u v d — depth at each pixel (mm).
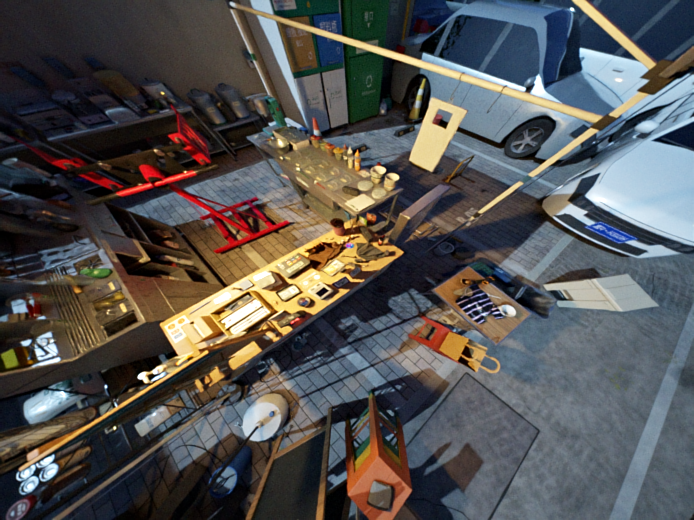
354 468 891
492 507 1136
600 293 1449
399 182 2595
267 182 2506
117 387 1062
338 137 3106
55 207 1136
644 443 1307
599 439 1311
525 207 2432
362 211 1229
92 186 2042
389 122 3407
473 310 1209
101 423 391
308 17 1828
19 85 1542
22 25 1370
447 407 1371
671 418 1383
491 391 1428
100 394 1043
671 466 1254
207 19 1820
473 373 1484
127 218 1529
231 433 1263
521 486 1185
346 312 1688
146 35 1697
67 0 1391
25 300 844
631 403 1421
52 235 1037
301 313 800
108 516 1072
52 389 849
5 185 1112
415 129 3315
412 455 1238
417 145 996
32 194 1126
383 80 3515
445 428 1312
